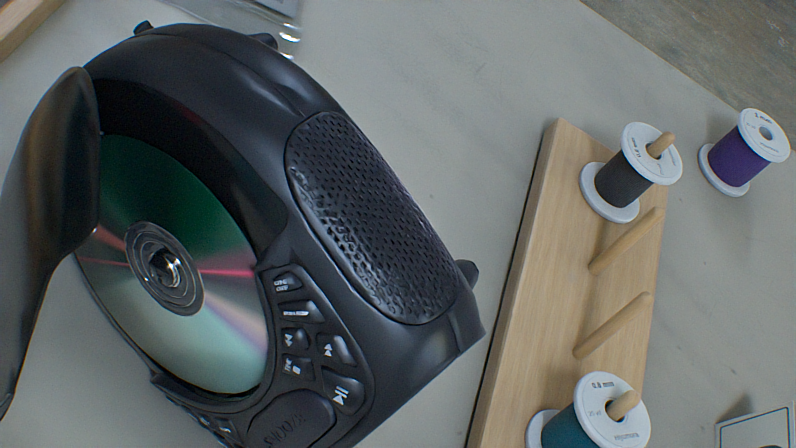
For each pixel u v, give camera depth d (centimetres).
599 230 79.7
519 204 80.4
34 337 58.0
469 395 69.4
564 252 76.8
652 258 80.9
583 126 88.6
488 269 75.7
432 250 49.5
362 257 47.6
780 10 281.8
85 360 58.6
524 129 85.0
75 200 44.5
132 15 72.4
